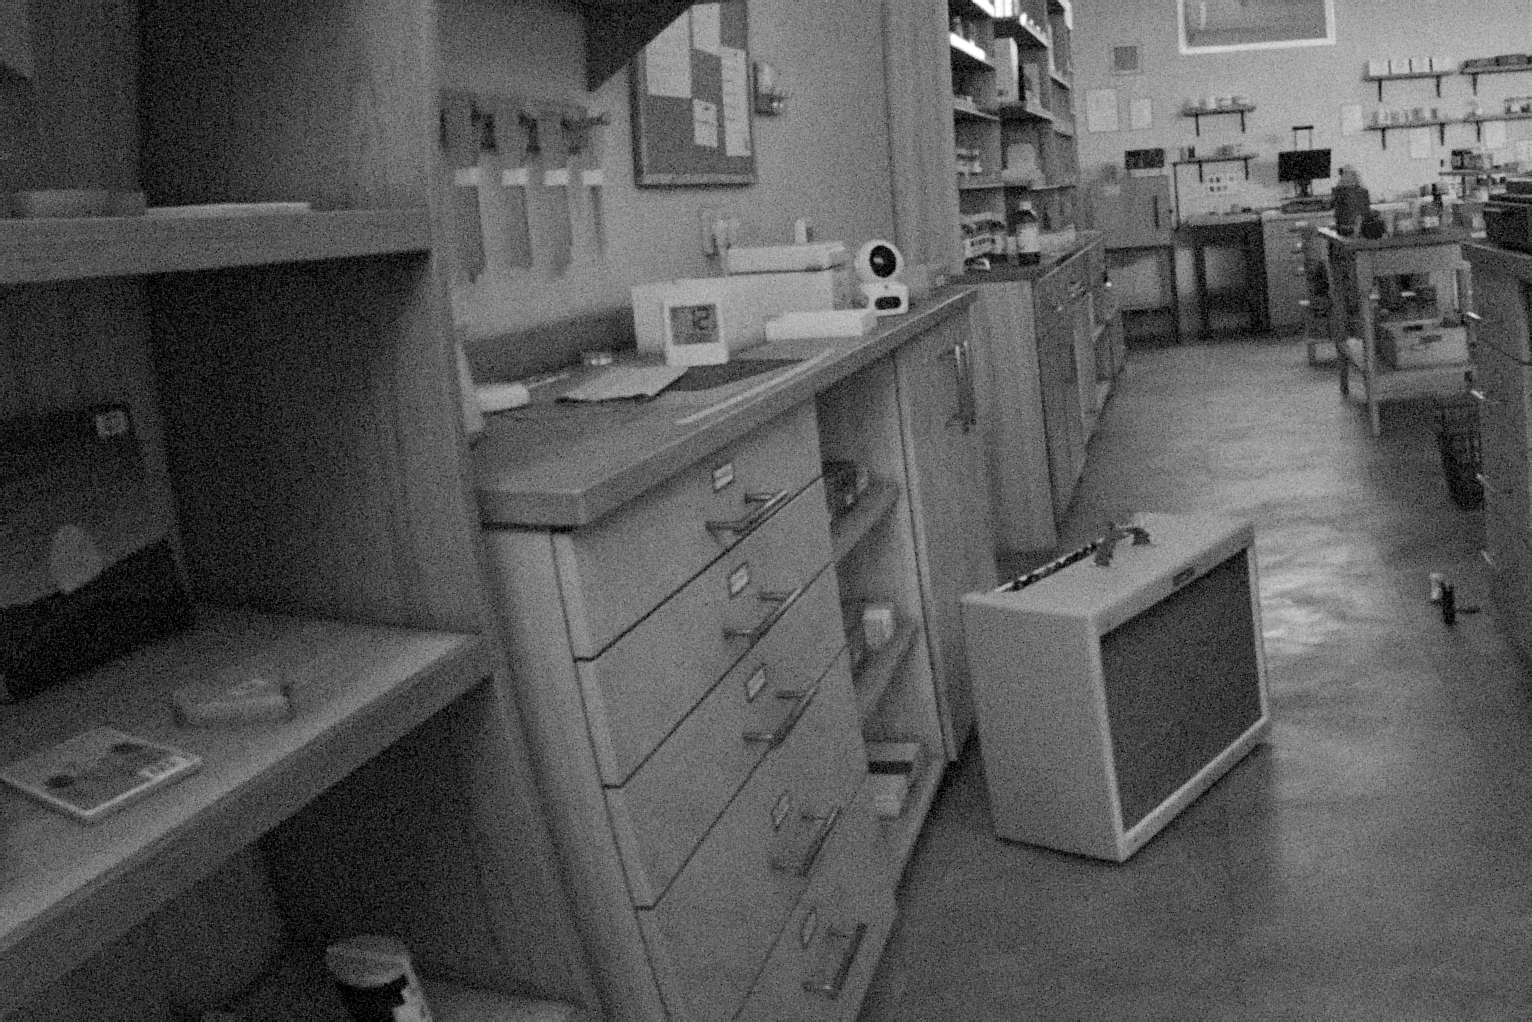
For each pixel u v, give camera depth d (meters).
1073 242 5.658
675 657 1.088
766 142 2.787
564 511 0.914
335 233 0.720
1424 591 3.373
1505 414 2.711
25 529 0.596
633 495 1.018
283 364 0.831
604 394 1.369
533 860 0.826
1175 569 2.223
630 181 2.024
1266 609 3.323
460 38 1.482
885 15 4.025
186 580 0.807
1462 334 5.584
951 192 4.014
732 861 1.108
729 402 1.356
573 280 1.772
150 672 0.641
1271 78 9.809
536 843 0.827
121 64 0.807
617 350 1.870
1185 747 2.207
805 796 1.366
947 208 4.011
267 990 0.711
